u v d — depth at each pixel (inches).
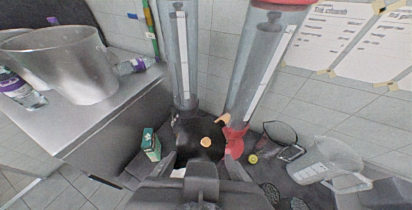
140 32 26.47
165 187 4.94
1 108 18.25
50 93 20.65
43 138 15.01
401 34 11.79
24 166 46.10
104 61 17.69
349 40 13.55
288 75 18.63
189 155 9.74
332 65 15.57
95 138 17.28
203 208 3.49
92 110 18.18
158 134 28.85
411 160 18.41
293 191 21.47
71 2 25.92
